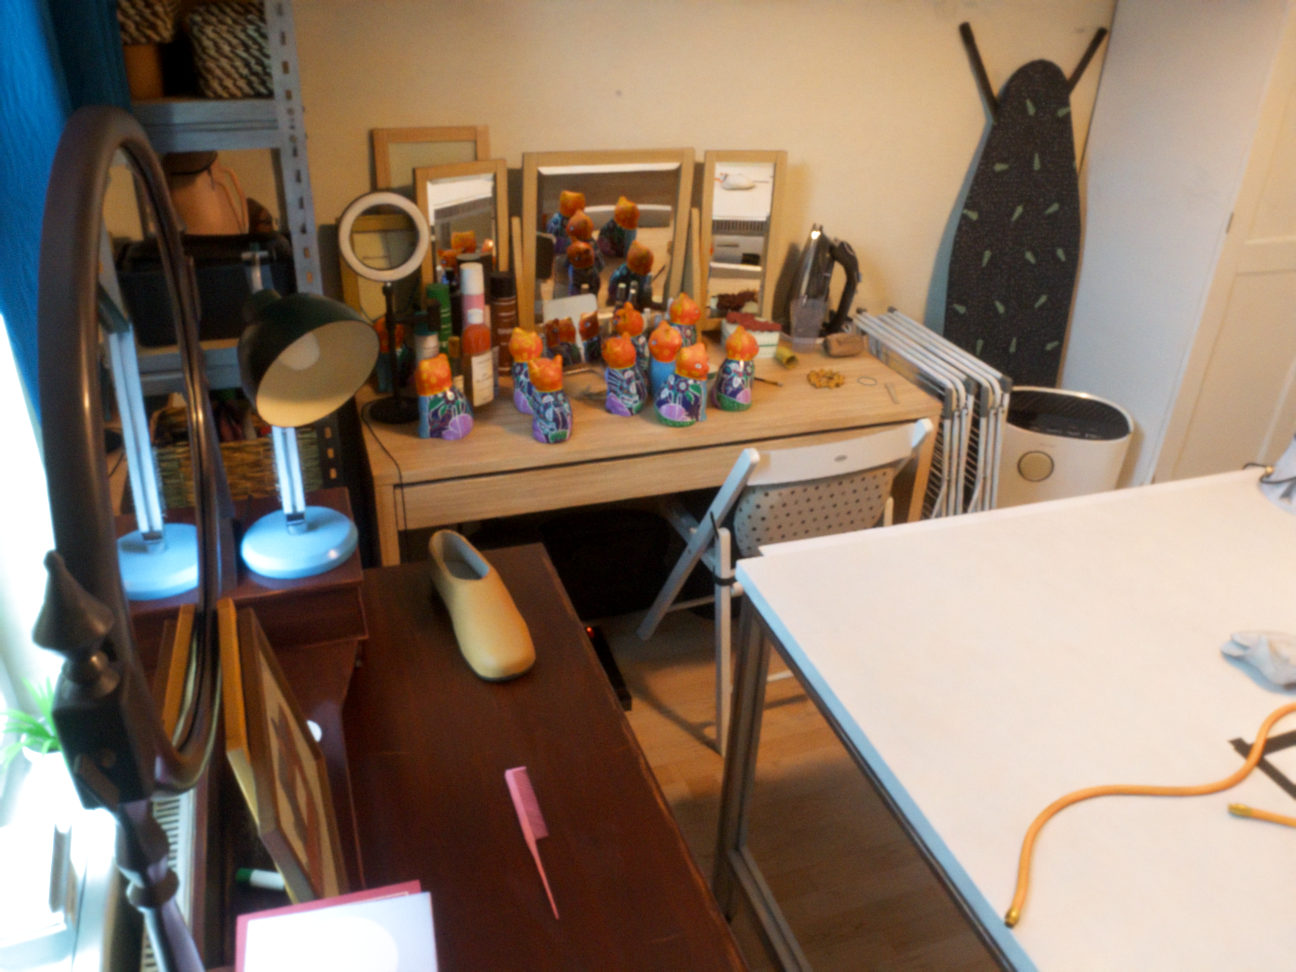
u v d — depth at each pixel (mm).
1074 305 2841
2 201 1056
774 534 2106
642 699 2460
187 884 1325
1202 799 1129
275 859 755
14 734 1391
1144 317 2605
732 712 1665
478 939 978
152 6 1314
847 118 2464
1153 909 994
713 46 2271
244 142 1412
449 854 1068
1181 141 2415
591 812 1128
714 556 2213
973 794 1128
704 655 2619
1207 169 2356
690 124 2341
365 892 763
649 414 2125
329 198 2152
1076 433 2602
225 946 893
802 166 2486
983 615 1434
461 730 1236
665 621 2743
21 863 1094
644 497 2800
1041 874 1031
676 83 2284
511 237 2251
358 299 2204
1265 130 2228
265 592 1217
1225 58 2264
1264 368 2617
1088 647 1375
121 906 1363
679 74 2276
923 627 1404
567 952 969
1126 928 973
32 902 1050
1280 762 1184
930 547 1592
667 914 1012
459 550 1506
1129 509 1724
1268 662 1297
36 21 992
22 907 1045
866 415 2170
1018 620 1426
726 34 2268
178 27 1437
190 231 1682
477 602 1370
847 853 2061
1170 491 1788
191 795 1463
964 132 2591
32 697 1436
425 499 1923
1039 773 1160
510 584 1516
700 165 2397
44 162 1059
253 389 927
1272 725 1243
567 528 2603
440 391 1940
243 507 1390
